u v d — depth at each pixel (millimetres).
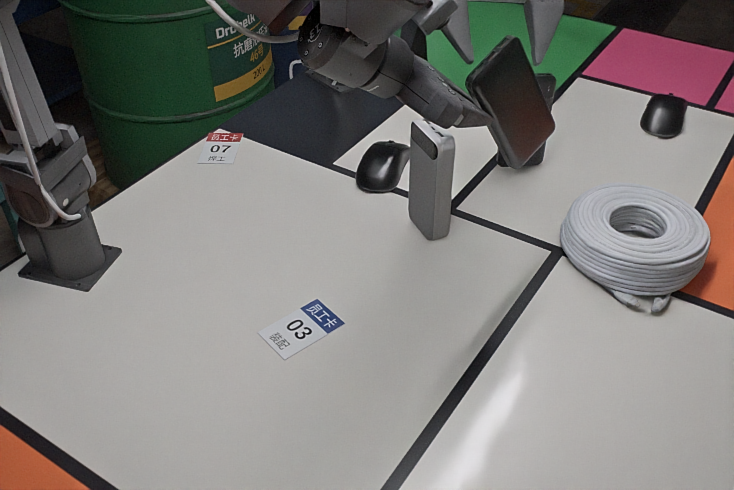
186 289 900
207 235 979
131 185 1068
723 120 1186
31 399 775
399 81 640
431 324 850
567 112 1211
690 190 1043
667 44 1399
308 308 870
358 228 986
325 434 737
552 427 740
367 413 756
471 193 1044
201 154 1126
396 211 1014
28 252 912
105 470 709
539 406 760
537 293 887
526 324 849
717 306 867
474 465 708
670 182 1058
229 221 1001
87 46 2012
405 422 747
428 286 899
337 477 700
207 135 1170
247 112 1224
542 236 969
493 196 1038
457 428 741
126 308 876
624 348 819
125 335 843
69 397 776
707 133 1157
